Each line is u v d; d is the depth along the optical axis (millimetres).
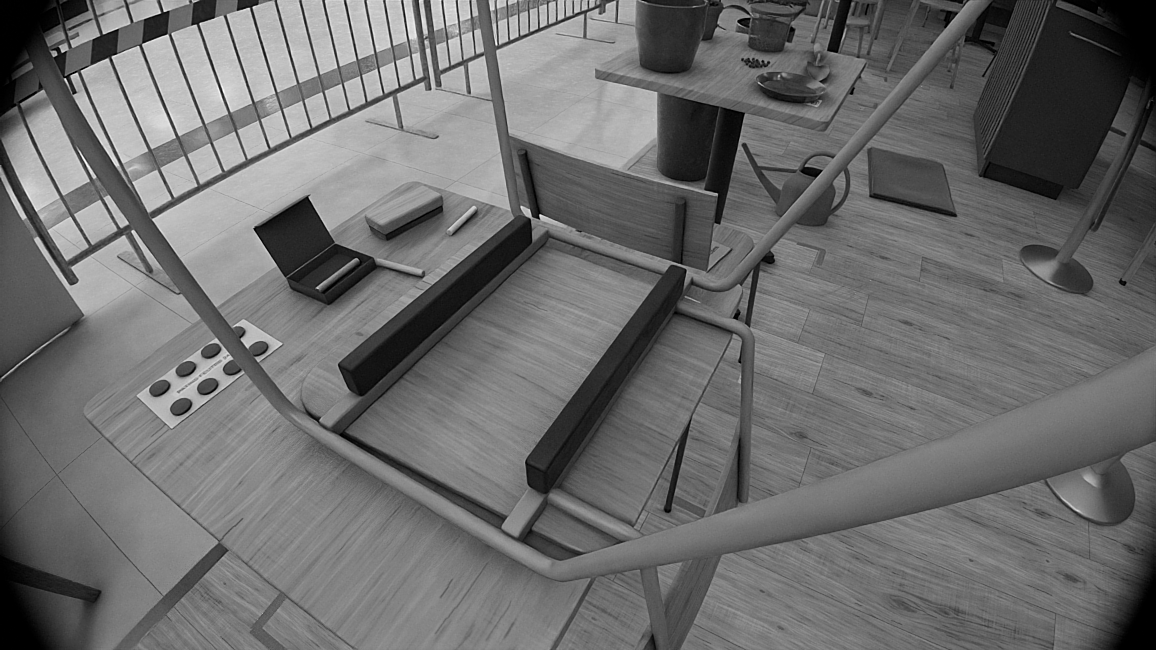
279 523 476
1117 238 2232
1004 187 2518
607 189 886
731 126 1541
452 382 589
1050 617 1062
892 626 1078
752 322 1765
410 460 517
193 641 1026
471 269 634
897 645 1049
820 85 1270
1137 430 78
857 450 1407
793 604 1121
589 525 472
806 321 1772
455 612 426
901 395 1545
